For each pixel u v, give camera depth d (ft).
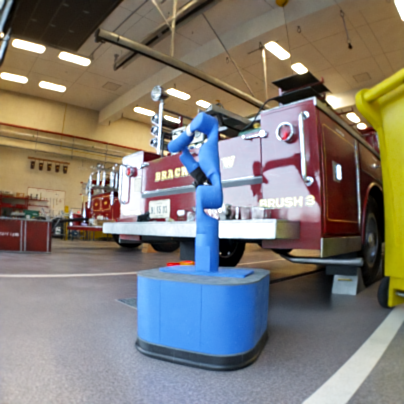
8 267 9.180
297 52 29.814
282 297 6.701
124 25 26.154
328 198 4.943
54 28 24.405
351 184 5.900
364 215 6.421
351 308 5.210
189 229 5.864
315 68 32.700
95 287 7.408
